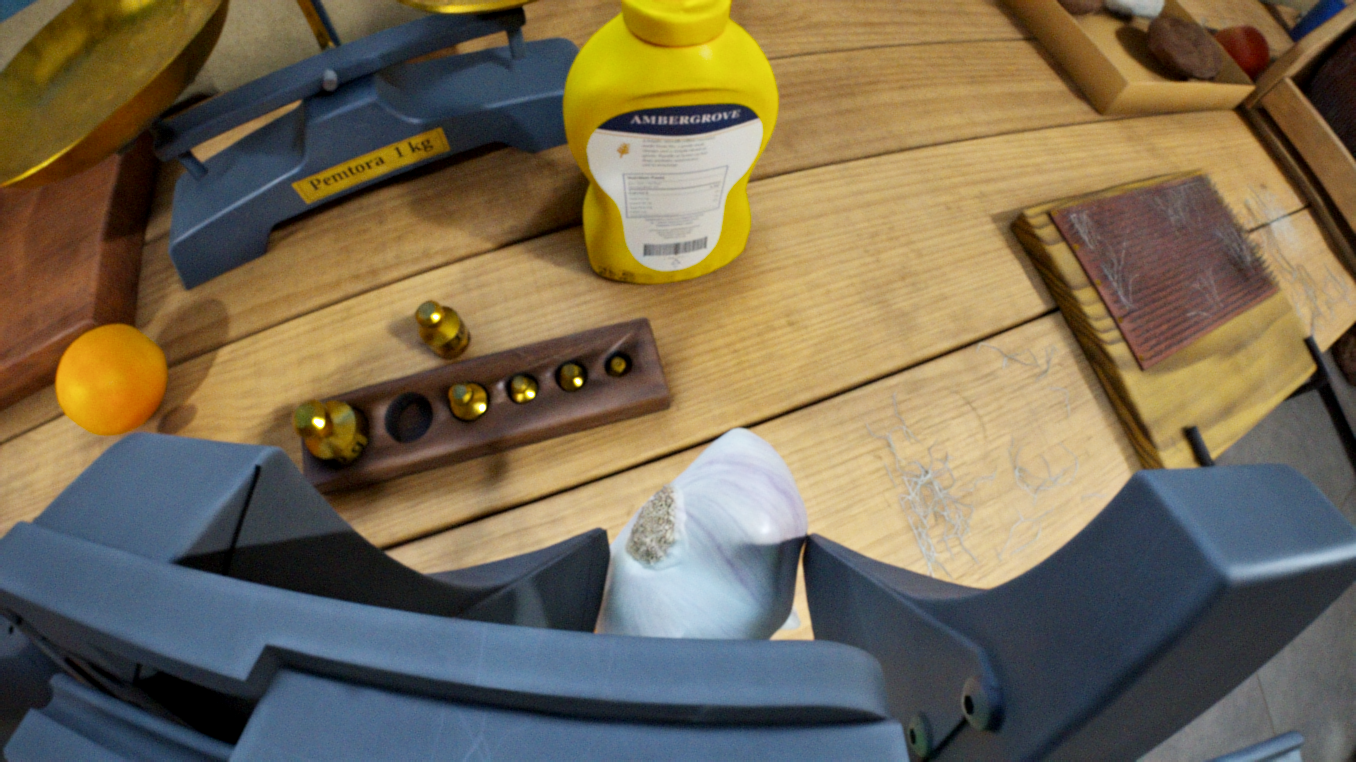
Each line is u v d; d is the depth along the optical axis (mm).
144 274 292
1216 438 295
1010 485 294
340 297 301
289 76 238
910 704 66
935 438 301
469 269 313
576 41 397
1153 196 359
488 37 393
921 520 283
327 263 307
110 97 189
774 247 337
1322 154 413
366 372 284
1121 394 308
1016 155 395
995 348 326
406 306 301
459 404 246
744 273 328
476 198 333
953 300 336
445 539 257
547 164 347
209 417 264
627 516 271
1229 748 902
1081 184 394
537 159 348
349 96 252
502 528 263
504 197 335
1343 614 1039
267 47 363
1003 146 397
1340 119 410
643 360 276
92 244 287
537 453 278
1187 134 452
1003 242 359
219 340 282
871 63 418
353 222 320
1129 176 408
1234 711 937
